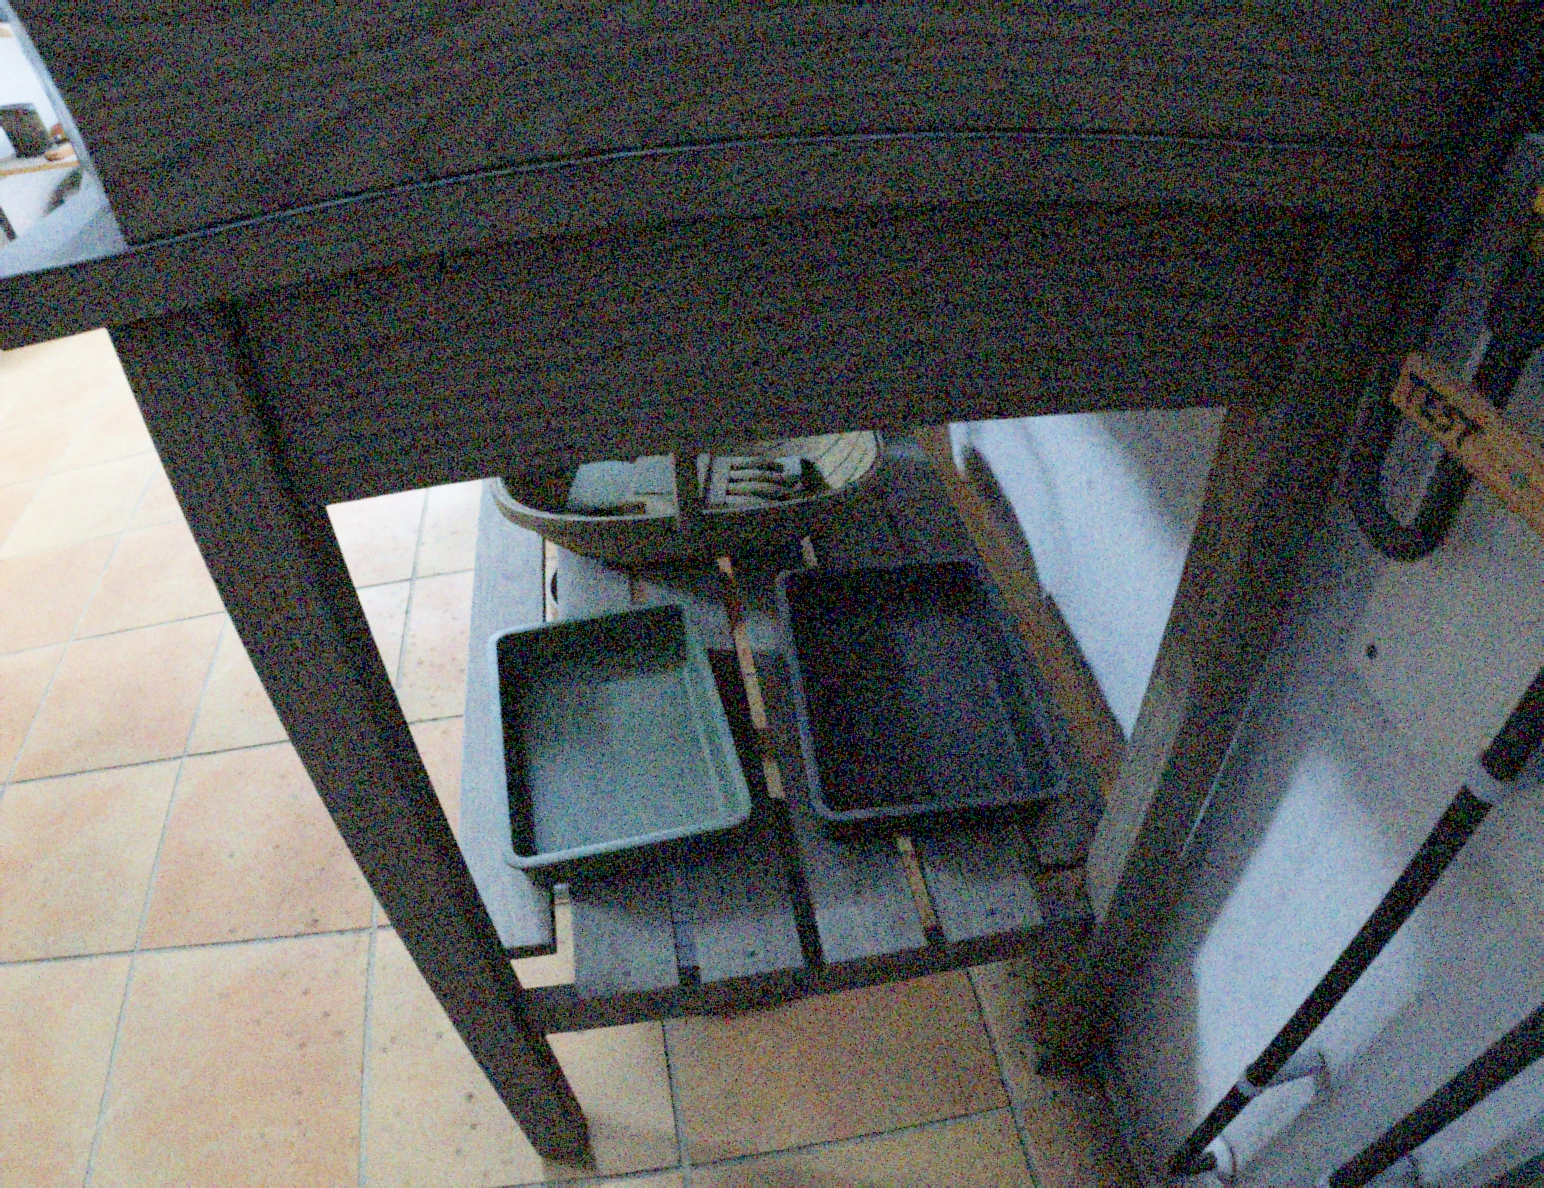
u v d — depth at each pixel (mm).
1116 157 308
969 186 311
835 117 288
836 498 942
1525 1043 333
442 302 342
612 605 992
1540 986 387
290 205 276
